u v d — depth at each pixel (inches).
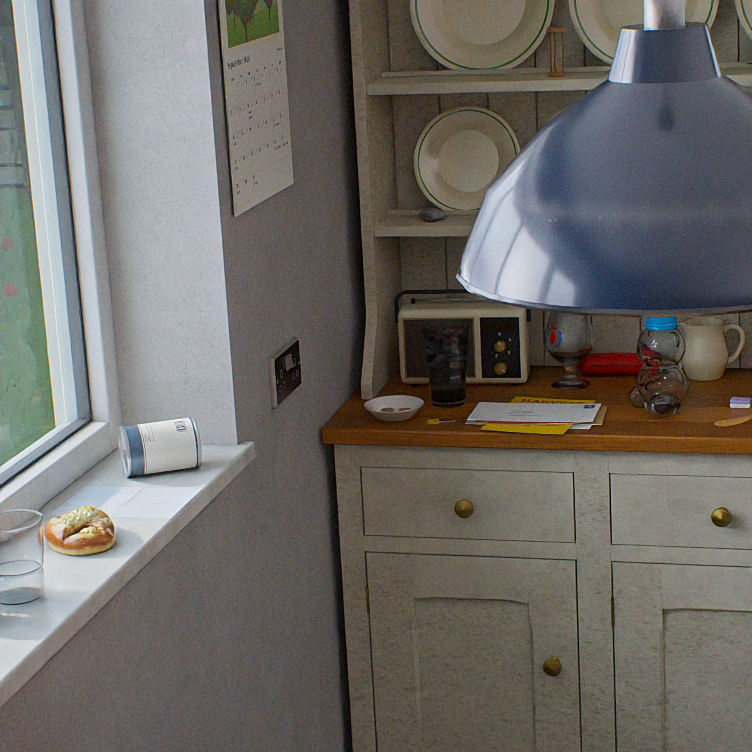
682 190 48.90
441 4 138.71
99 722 95.56
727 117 50.33
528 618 133.27
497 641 134.33
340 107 136.35
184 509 104.68
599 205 49.30
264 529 120.84
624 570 130.16
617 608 131.02
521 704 135.16
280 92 121.69
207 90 109.96
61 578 94.99
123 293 114.69
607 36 135.48
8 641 87.44
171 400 115.77
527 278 50.17
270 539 122.07
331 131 134.21
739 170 49.31
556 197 50.16
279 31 121.32
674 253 48.44
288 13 124.13
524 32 136.92
